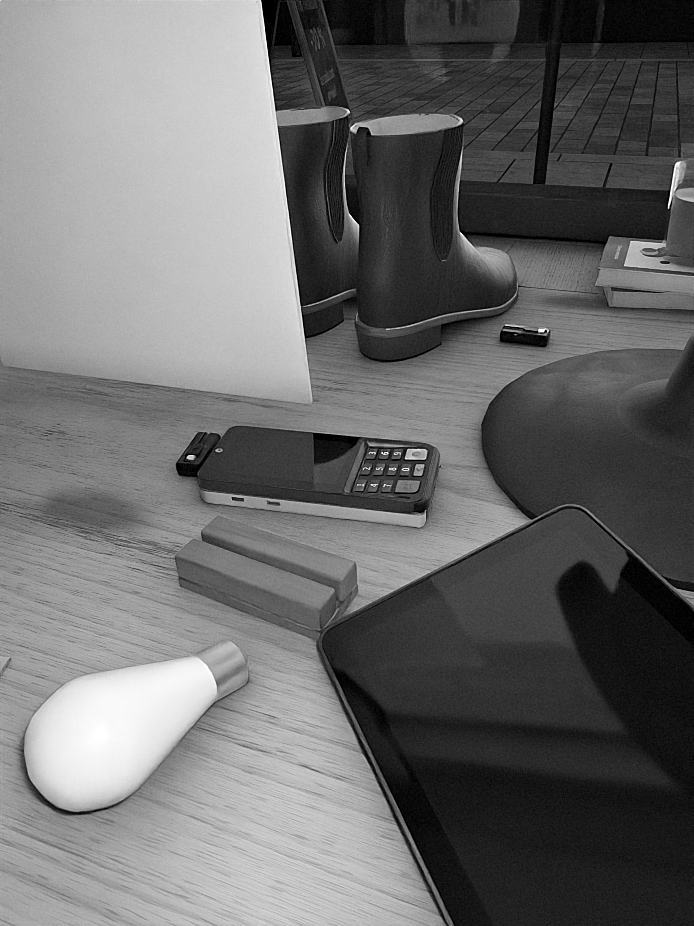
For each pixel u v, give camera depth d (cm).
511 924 25.7
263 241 49.3
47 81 46.2
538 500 46.9
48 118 47.9
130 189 49.6
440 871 27.6
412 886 28.7
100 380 66.1
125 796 30.2
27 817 31.6
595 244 93.8
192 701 32.9
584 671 32.3
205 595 42.3
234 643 39.4
